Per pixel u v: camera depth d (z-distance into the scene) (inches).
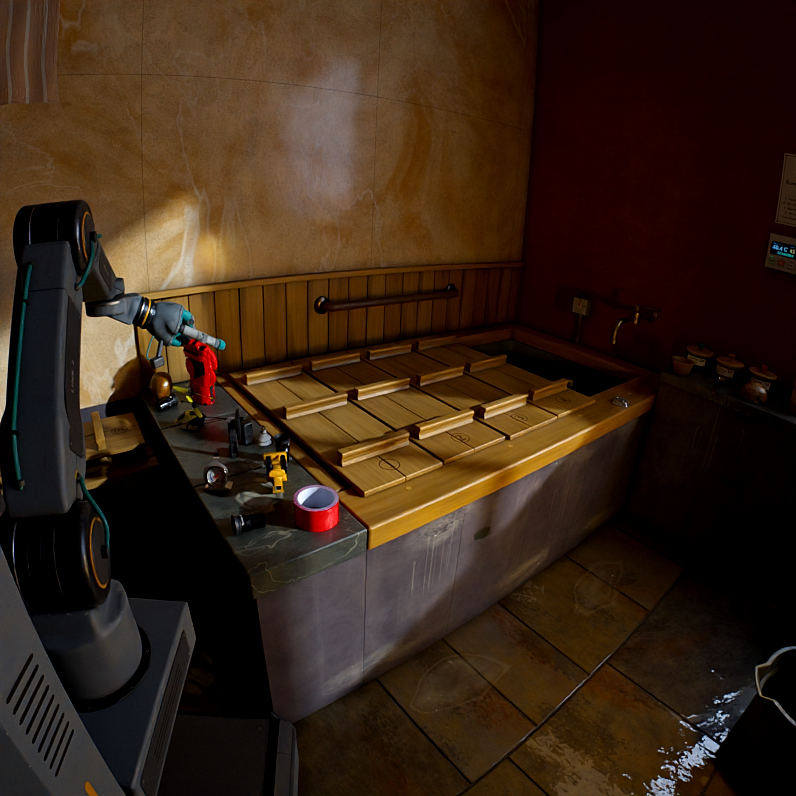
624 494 76.10
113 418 57.91
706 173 65.89
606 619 56.41
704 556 66.43
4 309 48.46
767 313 63.08
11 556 16.64
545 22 81.03
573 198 87.42
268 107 59.92
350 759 40.07
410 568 45.49
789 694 38.41
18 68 32.58
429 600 49.54
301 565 36.23
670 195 71.90
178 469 47.77
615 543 70.34
